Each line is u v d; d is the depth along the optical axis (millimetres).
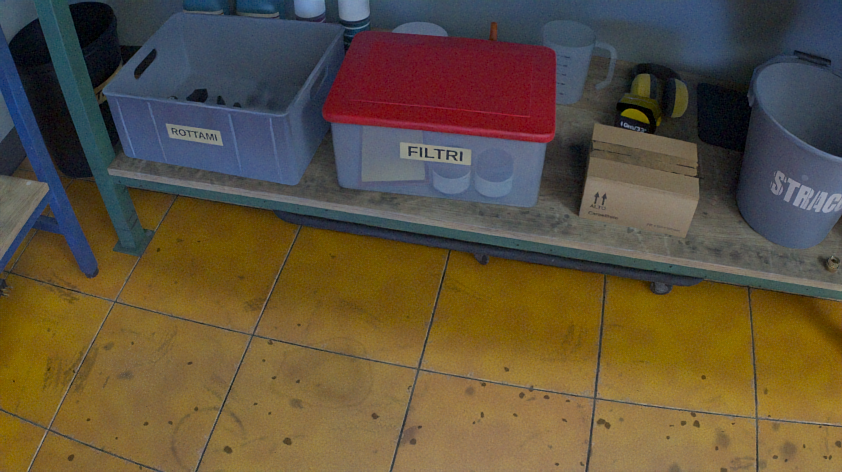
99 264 1504
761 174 1134
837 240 1199
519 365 1327
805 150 1004
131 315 1407
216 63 1526
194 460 1184
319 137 1370
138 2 1827
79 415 1234
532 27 1645
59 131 1575
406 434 1229
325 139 1398
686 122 1438
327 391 1291
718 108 1469
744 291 1435
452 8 1657
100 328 1385
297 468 1181
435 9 1670
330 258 1515
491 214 1252
